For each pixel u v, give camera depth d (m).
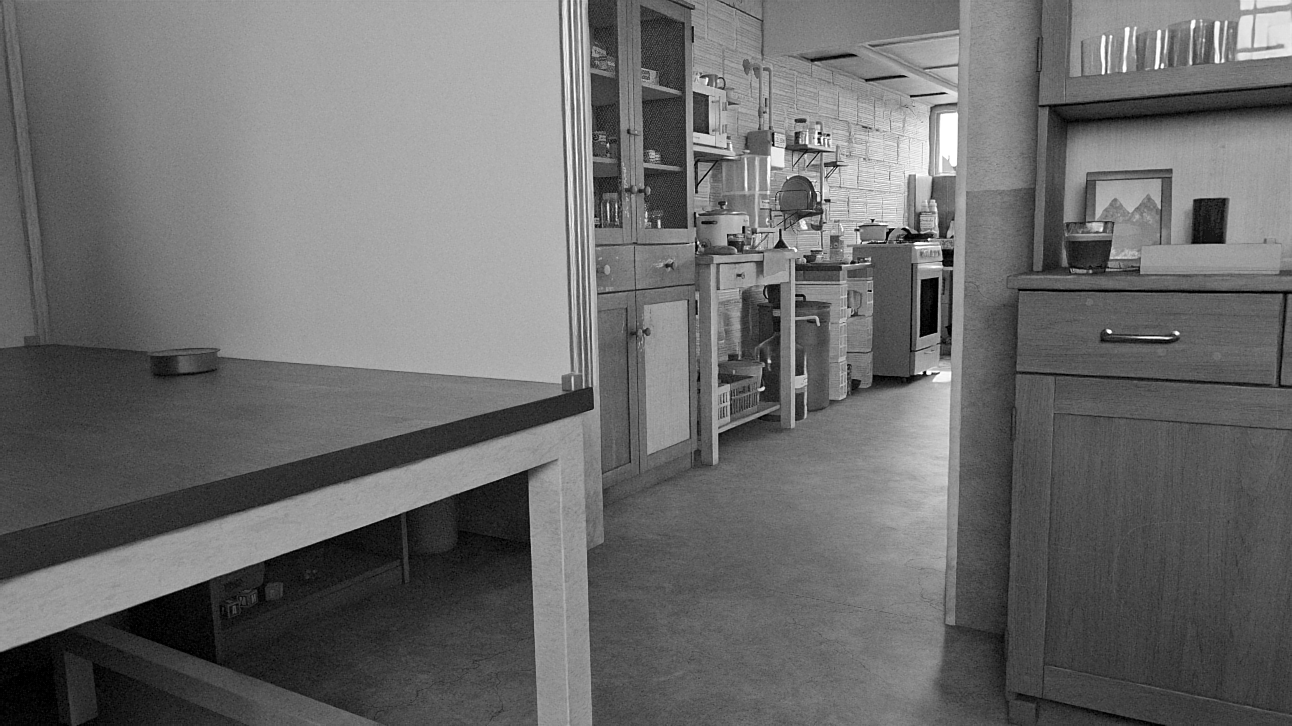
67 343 1.697
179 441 0.819
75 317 1.671
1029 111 1.957
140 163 1.505
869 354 5.664
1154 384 1.517
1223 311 1.454
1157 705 1.578
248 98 1.344
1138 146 1.854
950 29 4.593
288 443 0.801
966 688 1.880
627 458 3.293
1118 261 1.777
